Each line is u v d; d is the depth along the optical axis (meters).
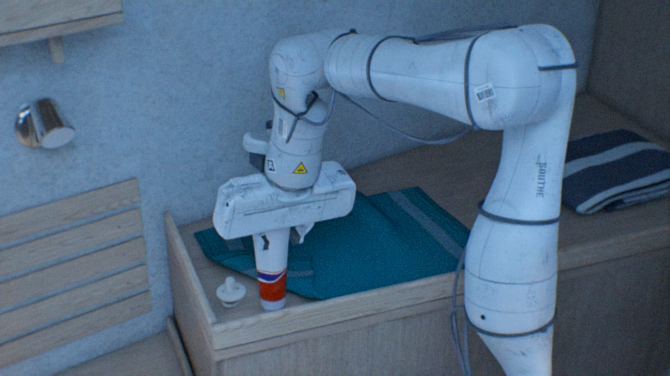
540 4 1.850
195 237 1.498
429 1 1.663
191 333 1.424
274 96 1.097
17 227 1.347
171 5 1.353
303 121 1.090
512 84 0.780
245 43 1.461
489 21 1.781
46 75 1.282
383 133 1.735
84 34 1.291
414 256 1.444
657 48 1.812
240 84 1.488
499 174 0.896
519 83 0.781
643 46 1.851
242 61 1.472
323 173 1.218
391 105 1.717
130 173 1.434
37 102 1.224
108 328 1.536
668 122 1.819
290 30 1.503
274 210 1.195
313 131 1.109
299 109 1.073
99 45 1.311
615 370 1.601
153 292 1.562
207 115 1.475
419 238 1.491
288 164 1.136
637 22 1.856
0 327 1.401
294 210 1.213
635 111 1.910
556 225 0.868
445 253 1.452
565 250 1.400
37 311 1.429
